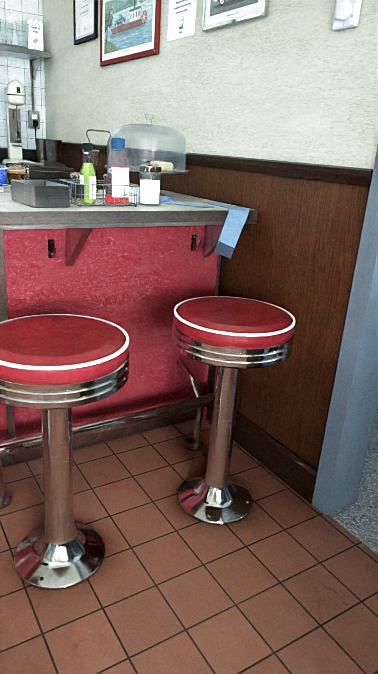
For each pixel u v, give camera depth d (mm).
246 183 1800
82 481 1747
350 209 1431
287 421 1781
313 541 1548
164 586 1354
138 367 1926
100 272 1714
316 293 1584
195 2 1912
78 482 1740
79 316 1371
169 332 1947
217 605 1308
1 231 1500
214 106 1898
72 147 3140
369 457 2006
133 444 1982
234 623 1262
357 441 1615
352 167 1403
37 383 1057
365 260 1395
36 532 1485
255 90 1697
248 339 1321
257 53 1666
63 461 1291
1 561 1396
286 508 1684
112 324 1331
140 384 1957
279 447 1818
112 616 1258
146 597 1317
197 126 2007
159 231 1780
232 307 1512
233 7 1716
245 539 1538
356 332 1455
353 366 1480
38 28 3222
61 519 1349
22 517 1563
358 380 1507
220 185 1931
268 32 1611
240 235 1867
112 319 1798
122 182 1556
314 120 1499
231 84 1798
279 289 1726
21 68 3360
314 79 1479
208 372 2118
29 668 1120
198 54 1940
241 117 1776
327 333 1567
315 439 1673
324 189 1502
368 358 1497
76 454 1894
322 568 1449
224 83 1830
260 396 1892
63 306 1685
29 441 1572
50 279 1631
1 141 3443
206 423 2170
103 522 1566
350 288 1468
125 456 1903
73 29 2925
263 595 1347
